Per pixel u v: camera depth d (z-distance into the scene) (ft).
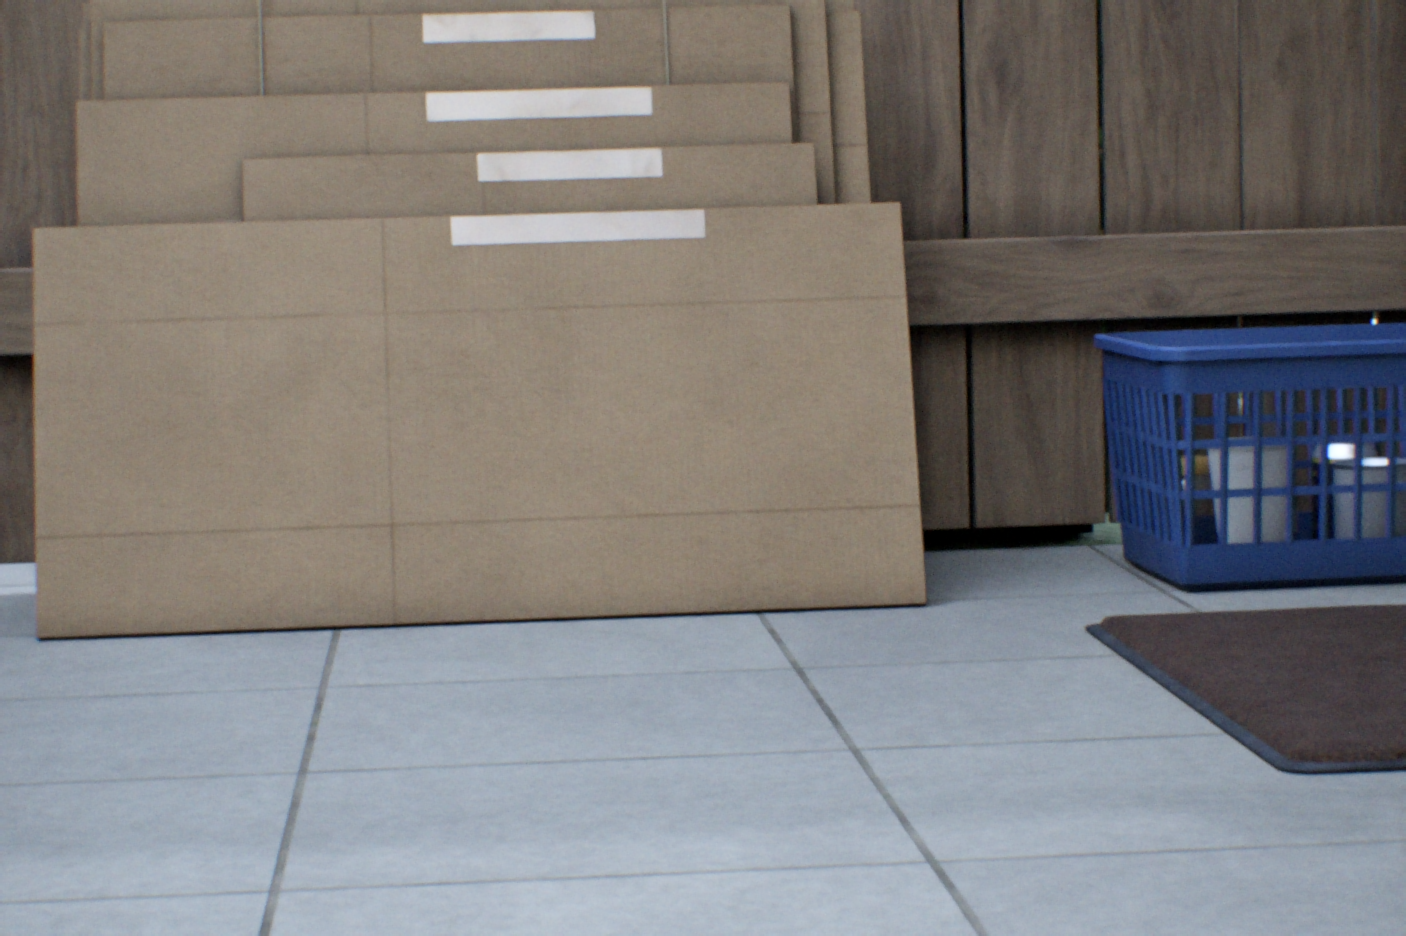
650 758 8.025
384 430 10.552
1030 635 9.878
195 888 6.712
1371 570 10.741
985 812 7.254
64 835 7.291
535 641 10.046
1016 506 11.845
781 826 7.165
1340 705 8.265
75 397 10.510
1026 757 7.896
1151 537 11.013
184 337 10.576
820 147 11.029
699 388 10.649
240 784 7.838
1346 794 7.339
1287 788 7.426
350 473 10.514
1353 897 6.339
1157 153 11.768
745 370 10.671
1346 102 11.806
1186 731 8.185
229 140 10.799
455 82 10.930
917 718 8.485
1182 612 10.272
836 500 10.597
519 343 10.642
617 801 7.498
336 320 10.620
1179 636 9.509
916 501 10.614
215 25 10.904
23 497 11.566
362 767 8.015
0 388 11.527
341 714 8.803
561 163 10.818
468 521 10.504
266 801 7.617
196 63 10.880
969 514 12.431
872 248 10.789
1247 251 11.692
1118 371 11.179
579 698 8.954
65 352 10.540
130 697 9.191
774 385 10.667
